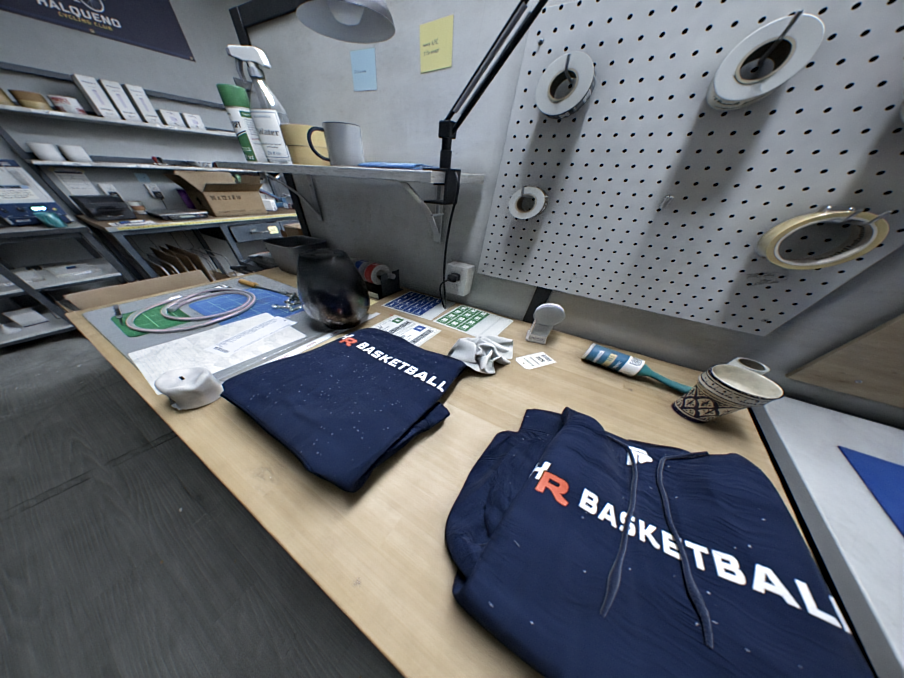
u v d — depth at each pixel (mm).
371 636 238
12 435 1183
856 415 516
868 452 435
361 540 300
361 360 498
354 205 858
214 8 1929
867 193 341
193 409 447
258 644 700
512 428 444
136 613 738
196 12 1876
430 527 314
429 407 413
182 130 1905
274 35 645
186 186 1930
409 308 817
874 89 298
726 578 225
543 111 425
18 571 800
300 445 327
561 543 250
